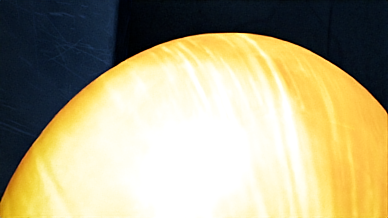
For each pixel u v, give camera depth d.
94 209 0.113
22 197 0.122
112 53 0.429
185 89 0.121
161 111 0.118
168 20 1.369
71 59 0.434
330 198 0.117
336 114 0.124
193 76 0.123
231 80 0.122
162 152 0.114
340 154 0.120
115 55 0.432
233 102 0.119
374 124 0.129
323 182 0.117
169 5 1.362
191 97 0.119
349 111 0.126
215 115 0.117
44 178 0.121
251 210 0.112
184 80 0.122
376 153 0.125
